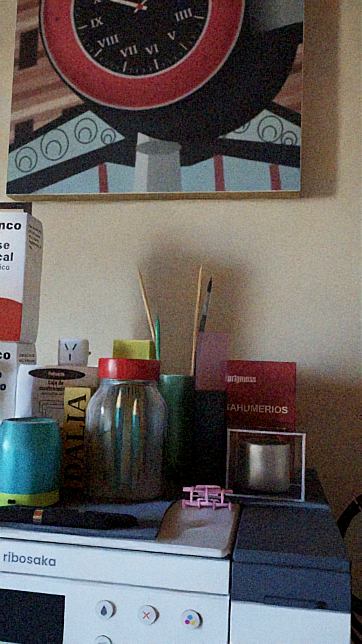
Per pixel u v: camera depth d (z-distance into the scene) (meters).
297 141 0.685
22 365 0.563
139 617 0.360
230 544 0.380
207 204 0.732
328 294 0.698
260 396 0.557
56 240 0.762
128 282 0.741
